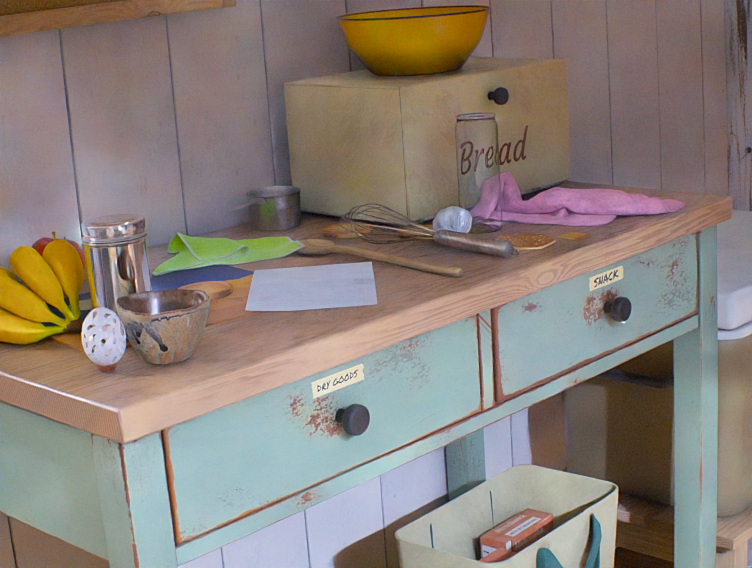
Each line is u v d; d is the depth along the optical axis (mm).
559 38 2572
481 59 2194
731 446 2236
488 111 2008
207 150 2003
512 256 1737
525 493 2267
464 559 1937
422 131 1918
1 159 1758
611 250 1802
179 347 1377
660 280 1939
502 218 1953
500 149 2037
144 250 1460
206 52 1978
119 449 1295
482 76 1989
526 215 1951
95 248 1438
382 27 1959
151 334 1360
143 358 1394
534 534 2183
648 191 2087
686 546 2144
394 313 1518
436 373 1613
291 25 2088
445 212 1830
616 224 1877
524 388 1740
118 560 1345
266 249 1869
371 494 2355
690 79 2922
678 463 2120
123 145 1894
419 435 1605
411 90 1892
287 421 1449
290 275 1718
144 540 1327
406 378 1576
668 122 2879
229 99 2021
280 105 2094
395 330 1519
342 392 1503
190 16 1948
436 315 1565
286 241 1884
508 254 1724
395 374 1562
